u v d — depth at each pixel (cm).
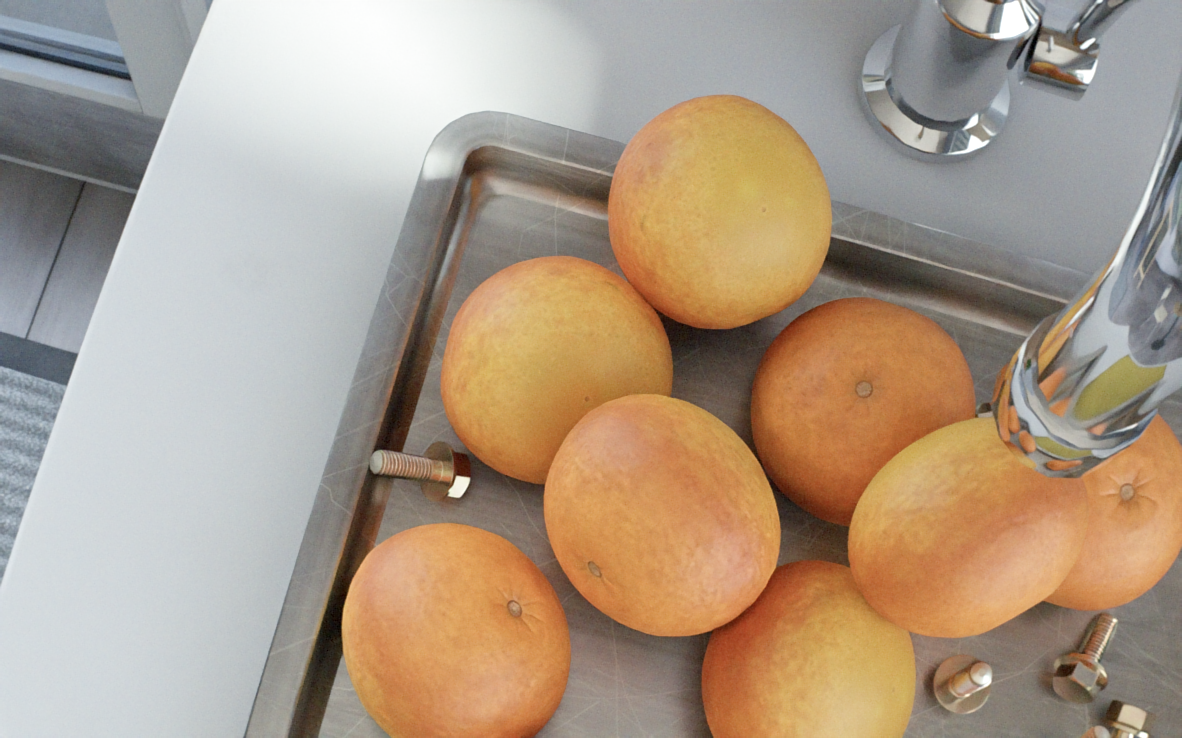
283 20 59.4
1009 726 53.4
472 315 50.9
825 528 54.9
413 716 47.2
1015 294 56.0
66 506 53.9
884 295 57.3
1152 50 61.5
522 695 47.9
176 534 53.9
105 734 51.9
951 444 46.6
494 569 48.5
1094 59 54.1
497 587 48.3
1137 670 54.2
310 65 59.0
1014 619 54.4
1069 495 46.0
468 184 57.1
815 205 51.4
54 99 136.3
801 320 52.8
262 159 57.9
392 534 53.9
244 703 52.5
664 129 51.0
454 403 51.2
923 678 53.7
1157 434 51.3
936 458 46.4
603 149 55.9
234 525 54.2
